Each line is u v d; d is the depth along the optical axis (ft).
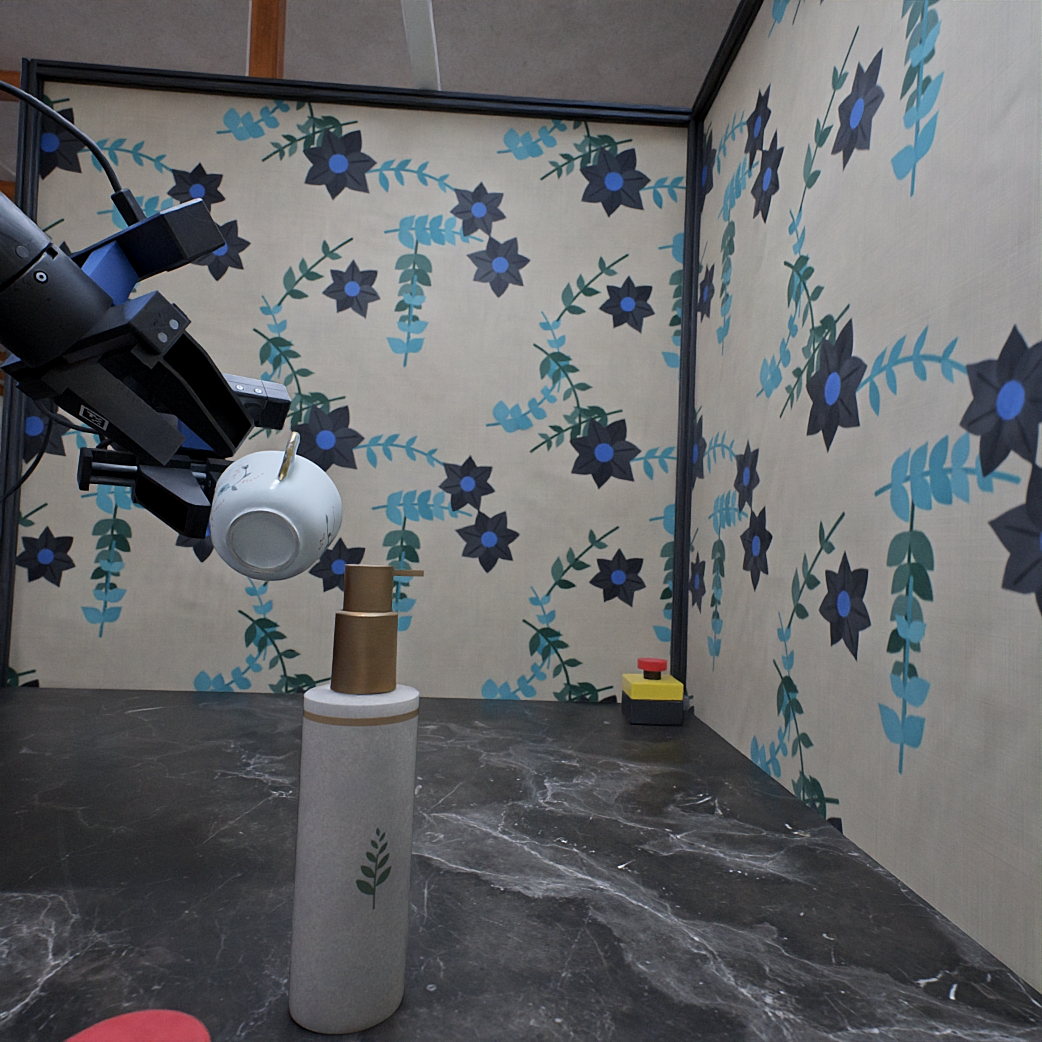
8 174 8.280
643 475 3.461
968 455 1.440
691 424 3.416
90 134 3.396
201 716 2.851
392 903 1.078
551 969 1.215
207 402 1.373
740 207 2.883
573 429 3.453
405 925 1.114
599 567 3.435
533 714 3.096
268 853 1.623
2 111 7.059
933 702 1.520
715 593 2.990
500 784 2.154
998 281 1.378
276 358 3.399
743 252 2.823
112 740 2.477
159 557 3.341
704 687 3.090
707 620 3.084
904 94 1.735
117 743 2.444
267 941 1.269
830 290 2.067
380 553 3.389
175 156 3.411
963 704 1.426
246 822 1.796
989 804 1.346
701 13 5.409
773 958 1.278
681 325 3.480
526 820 1.875
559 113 3.451
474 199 3.471
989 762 1.349
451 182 3.469
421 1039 1.033
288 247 3.421
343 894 1.042
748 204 2.791
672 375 3.486
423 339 3.435
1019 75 1.353
